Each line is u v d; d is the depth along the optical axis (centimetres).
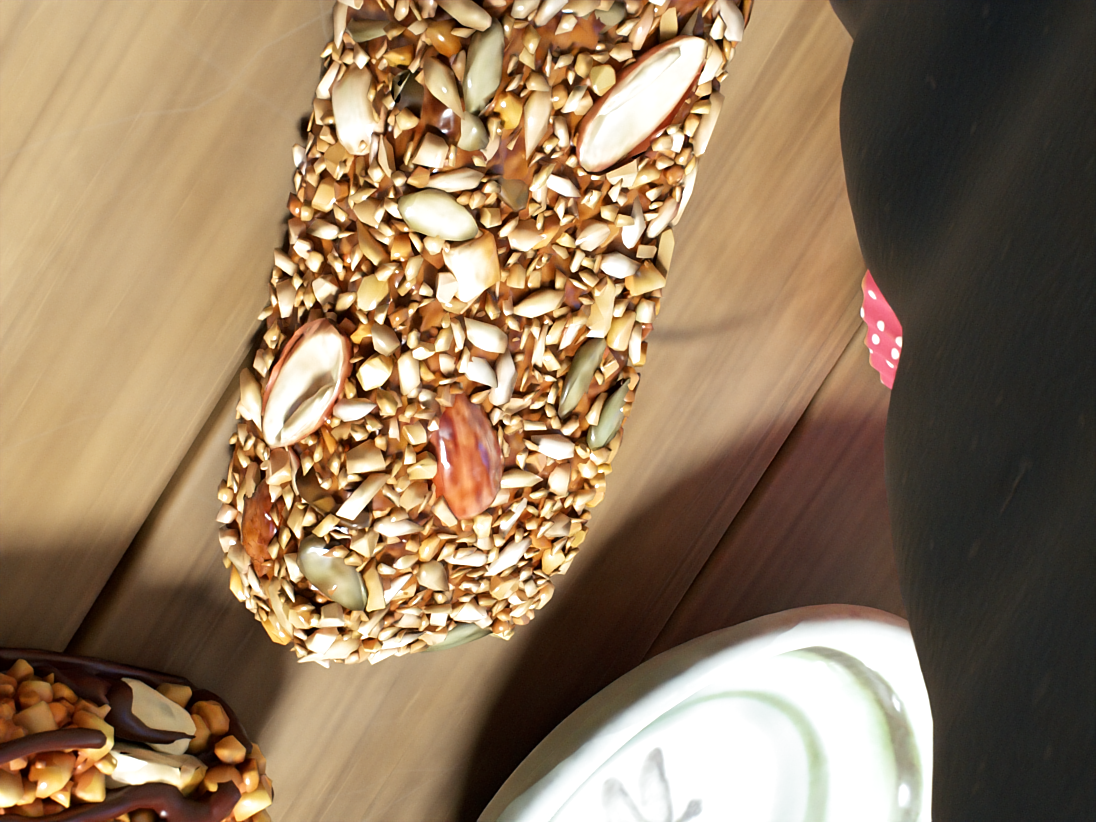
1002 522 5.2
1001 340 5.5
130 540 27.8
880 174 7.1
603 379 27.2
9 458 26.1
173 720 28.0
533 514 27.9
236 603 29.1
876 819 37.1
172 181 25.6
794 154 31.1
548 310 26.2
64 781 26.3
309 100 26.1
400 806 32.8
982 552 5.2
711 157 30.2
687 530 33.5
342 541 26.3
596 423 27.4
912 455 5.8
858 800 37.0
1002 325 5.5
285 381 26.3
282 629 27.4
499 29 23.9
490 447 26.5
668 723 33.9
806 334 33.0
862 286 32.8
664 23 25.3
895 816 37.0
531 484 27.3
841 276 32.8
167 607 28.5
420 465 26.1
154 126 25.1
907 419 5.9
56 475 26.6
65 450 26.5
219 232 26.3
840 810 37.0
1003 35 6.6
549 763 30.8
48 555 27.0
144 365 26.5
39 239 25.0
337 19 25.3
